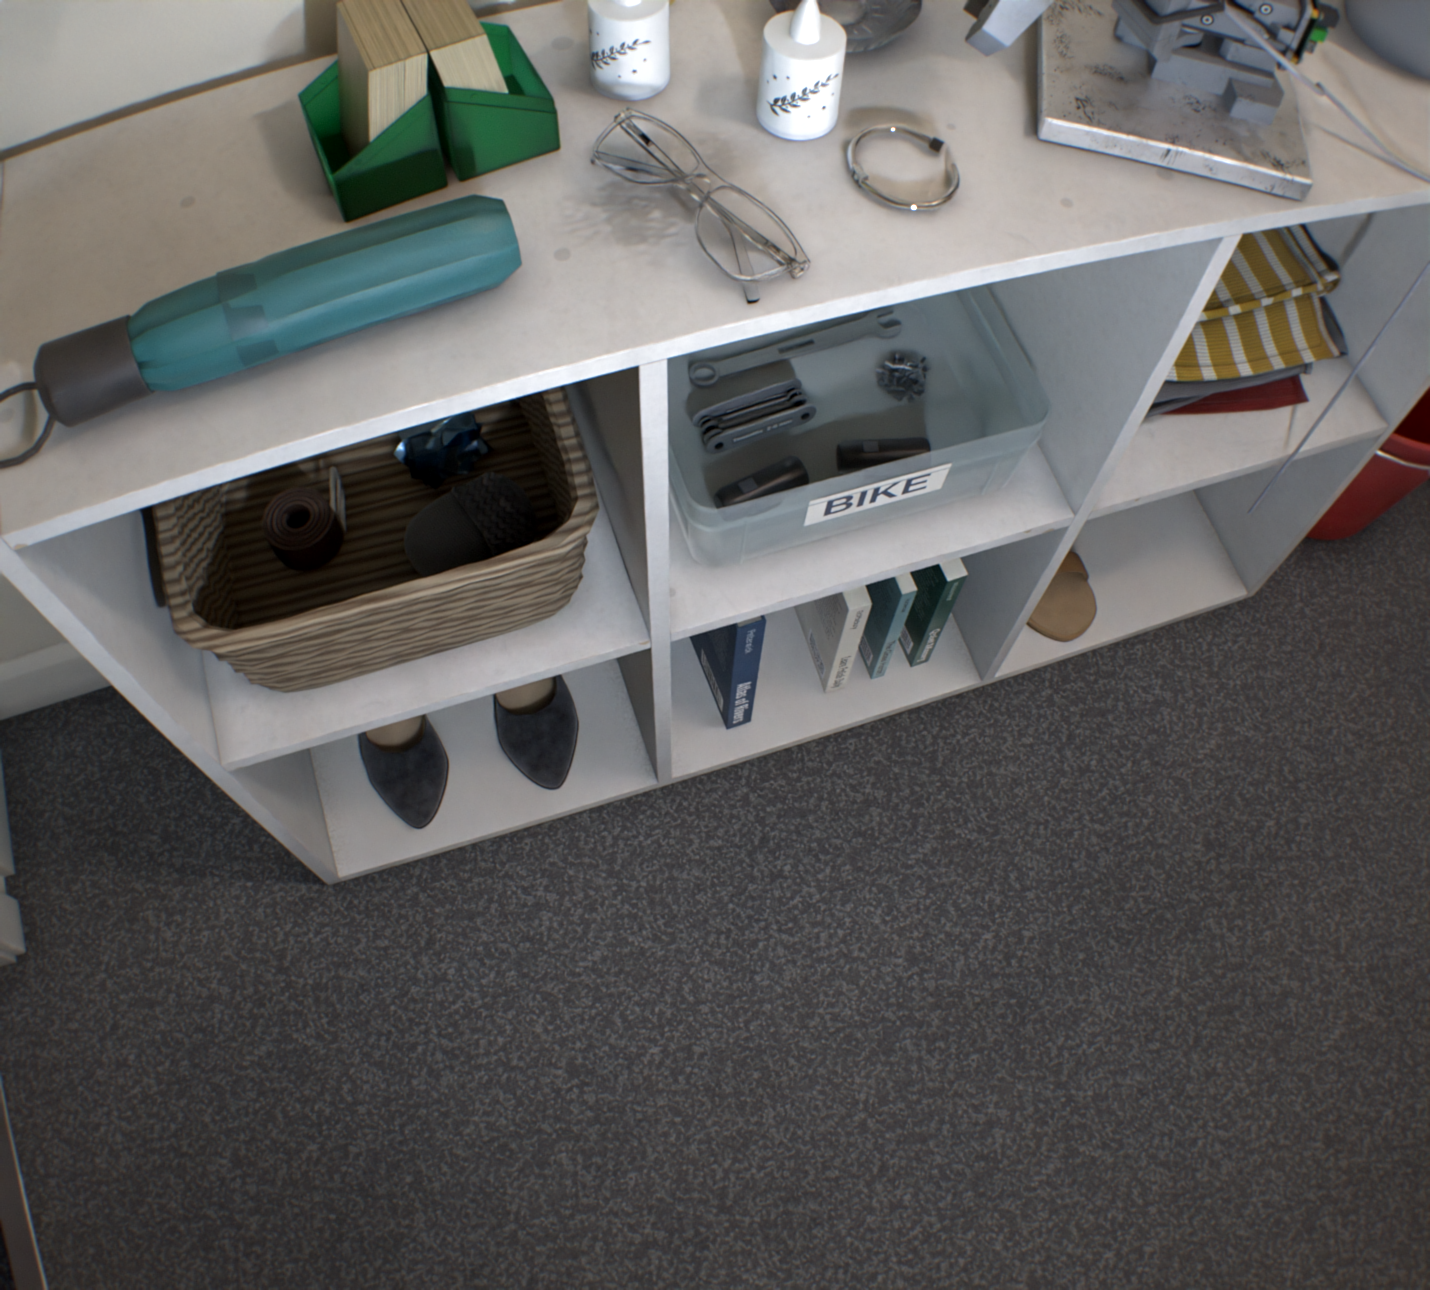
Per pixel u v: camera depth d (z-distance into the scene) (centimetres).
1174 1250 105.5
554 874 120.0
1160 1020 115.0
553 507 94.7
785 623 130.0
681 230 62.8
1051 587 131.3
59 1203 103.9
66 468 56.2
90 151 65.4
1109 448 87.7
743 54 68.9
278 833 101.8
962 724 127.5
